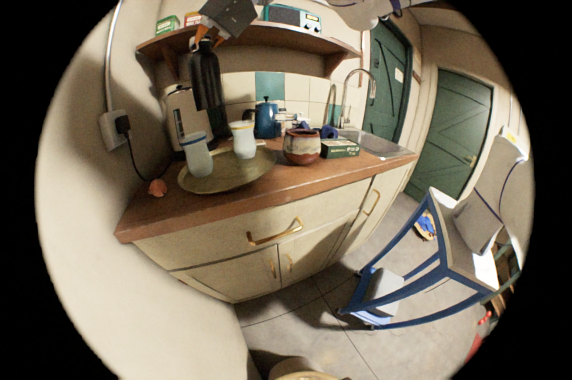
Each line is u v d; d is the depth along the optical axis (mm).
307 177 247
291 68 475
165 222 154
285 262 444
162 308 156
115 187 140
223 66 369
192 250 236
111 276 68
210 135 375
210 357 163
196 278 308
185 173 260
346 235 567
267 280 519
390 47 514
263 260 368
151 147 306
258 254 335
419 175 1346
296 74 493
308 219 339
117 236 112
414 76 697
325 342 454
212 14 75
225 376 126
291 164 291
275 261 405
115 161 141
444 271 113
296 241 375
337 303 666
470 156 529
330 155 314
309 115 652
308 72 511
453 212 185
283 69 468
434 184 1138
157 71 243
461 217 145
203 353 156
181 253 228
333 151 310
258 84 468
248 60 391
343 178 269
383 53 556
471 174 548
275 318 607
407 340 273
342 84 596
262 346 445
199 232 218
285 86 515
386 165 333
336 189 315
